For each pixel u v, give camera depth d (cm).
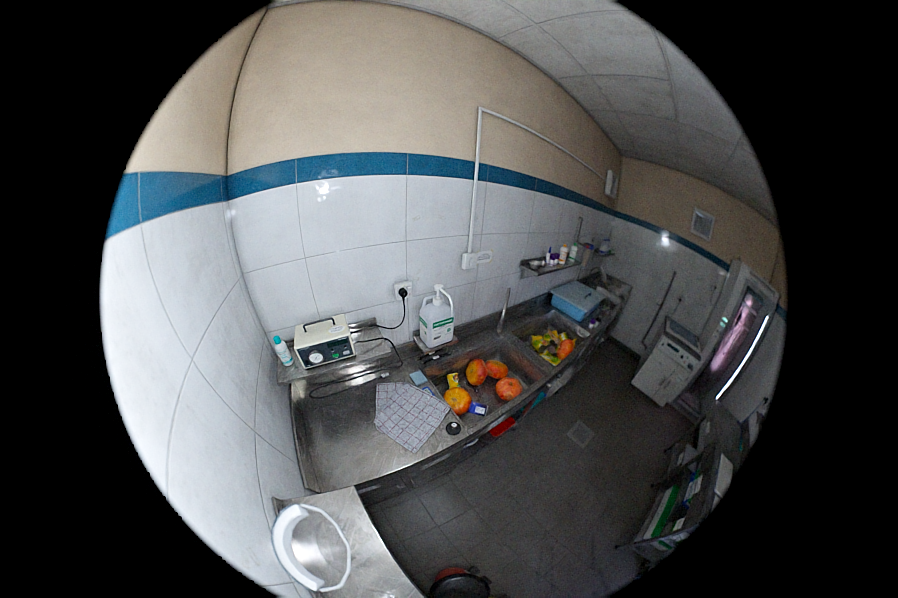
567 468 119.2
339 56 34.5
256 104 29.8
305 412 81.7
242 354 45.2
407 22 32.6
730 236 68.8
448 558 60.7
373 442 75.9
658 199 157.3
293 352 77.9
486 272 130.0
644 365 169.9
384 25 30.6
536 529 75.5
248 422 33.7
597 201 179.8
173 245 16.3
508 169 101.9
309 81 36.2
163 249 13.0
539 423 165.8
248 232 52.7
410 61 48.4
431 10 28.7
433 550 66.8
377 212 79.3
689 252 135.6
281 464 38.4
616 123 105.0
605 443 131.2
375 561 17.6
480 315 146.8
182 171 13.6
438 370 127.0
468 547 69.1
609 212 212.0
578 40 29.7
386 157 69.5
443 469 102.8
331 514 26.8
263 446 34.8
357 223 77.0
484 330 154.5
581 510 79.6
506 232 123.6
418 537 76.0
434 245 101.5
